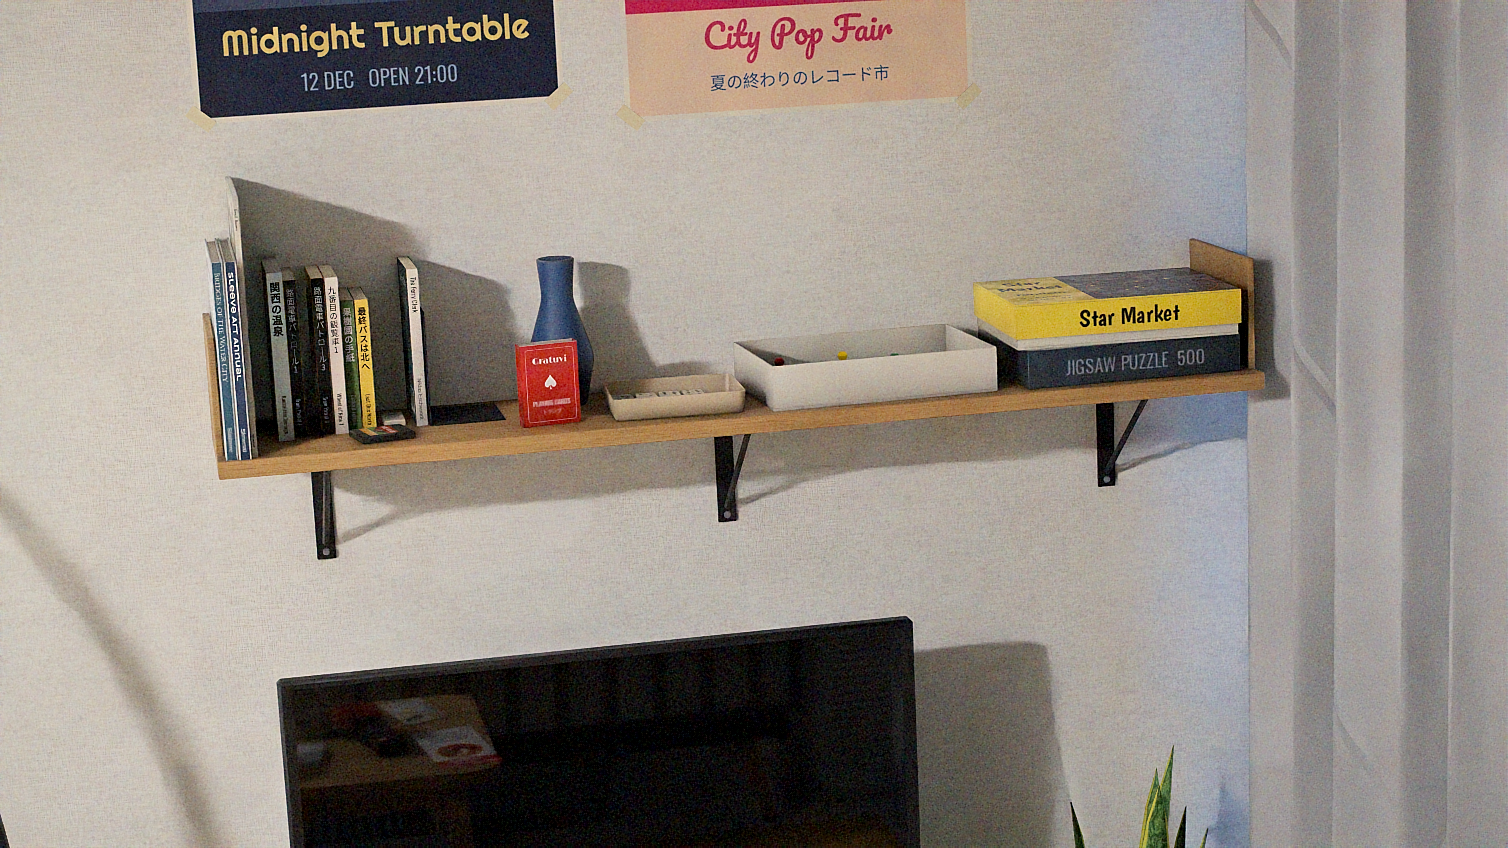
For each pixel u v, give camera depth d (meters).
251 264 3.289
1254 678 3.484
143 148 3.239
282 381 3.183
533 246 3.356
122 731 3.356
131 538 3.317
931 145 3.437
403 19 3.275
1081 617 3.590
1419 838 3.067
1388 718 3.189
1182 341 3.331
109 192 3.240
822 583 3.508
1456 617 2.899
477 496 3.396
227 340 3.079
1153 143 3.497
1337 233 3.103
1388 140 3.068
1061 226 3.491
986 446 3.522
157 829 3.386
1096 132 3.478
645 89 3.349
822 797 3.358
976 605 3.557
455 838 3.271
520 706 3.259
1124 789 3.646
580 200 3.358
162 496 3.316
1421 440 2.985
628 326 3.398
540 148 3.337
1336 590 3.180
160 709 3.361
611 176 3.361
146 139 3.238
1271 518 3.439
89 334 3.264
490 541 3.409
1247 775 3.680
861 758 3.360
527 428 3.205
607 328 3.393
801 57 3.382
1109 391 3.302
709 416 3.227
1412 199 2.938
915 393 3.276
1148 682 3.626
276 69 3.254
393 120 3.294
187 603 3.345
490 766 3.264
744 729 3.322
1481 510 2.871
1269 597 3.459
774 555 3.489
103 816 3.369
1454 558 2.888
